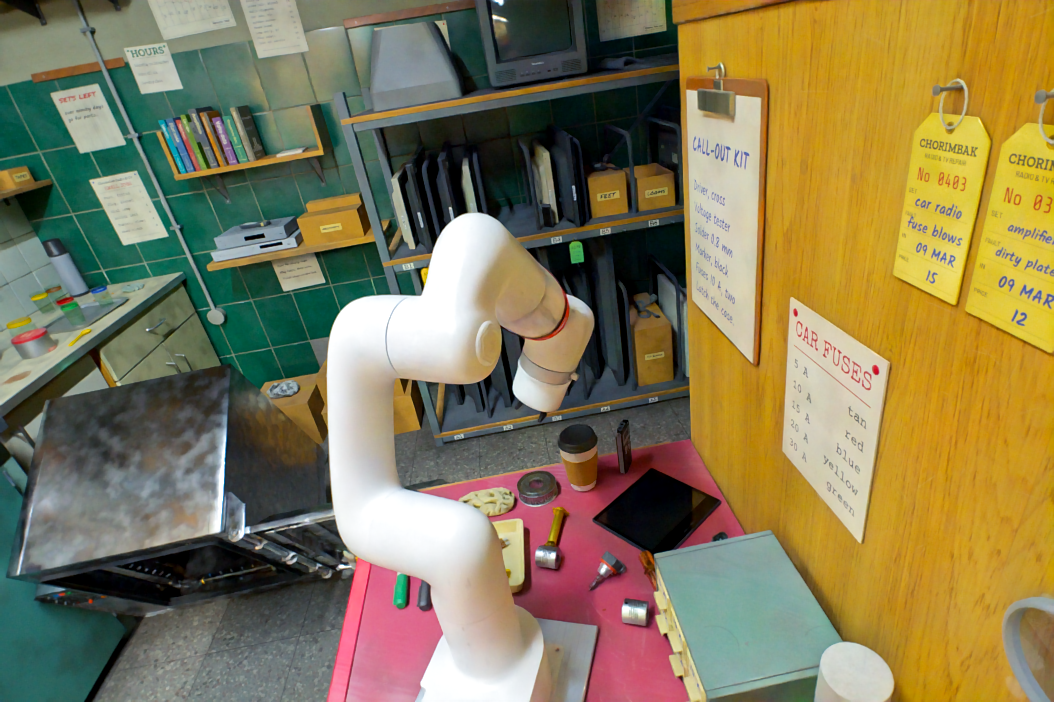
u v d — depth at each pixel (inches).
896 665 19.52
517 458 96.38
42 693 59.47
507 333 99.23
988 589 14.55
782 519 27.18
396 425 107.25
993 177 12.17
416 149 94.62
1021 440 12.72
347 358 20.83
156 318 95.41
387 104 80.04
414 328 19.40
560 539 34.43
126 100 91.44
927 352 15.23
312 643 69.52
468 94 84.40
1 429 60.13
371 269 109.67
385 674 28.13
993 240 12.37
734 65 23.26
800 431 23.34
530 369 29.12
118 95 90.97
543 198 90.46
